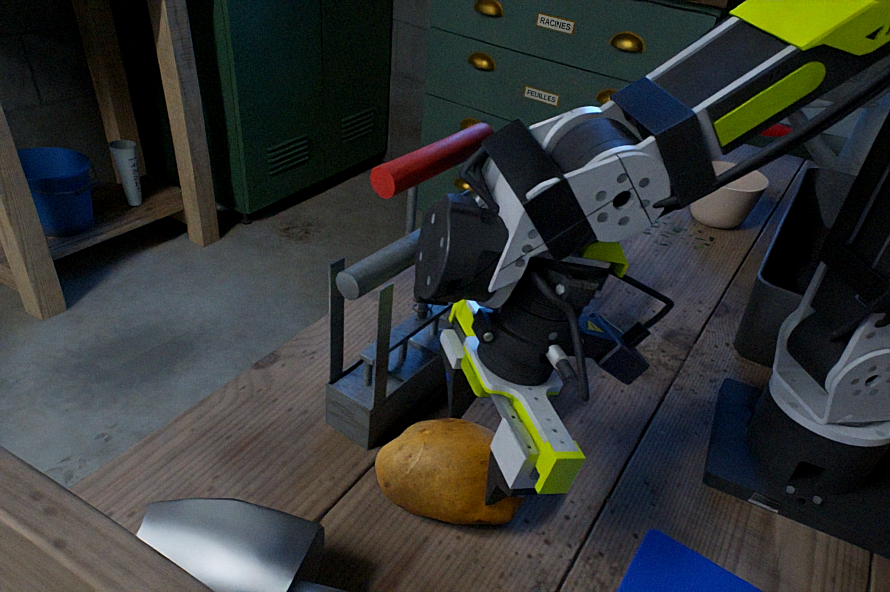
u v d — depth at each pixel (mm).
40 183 1945
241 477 558
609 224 390
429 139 2374
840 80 368
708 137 375
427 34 2672
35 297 1932
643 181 378
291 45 2311
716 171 1024
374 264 512
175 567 277
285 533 483
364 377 585
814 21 359
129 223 2178
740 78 364
